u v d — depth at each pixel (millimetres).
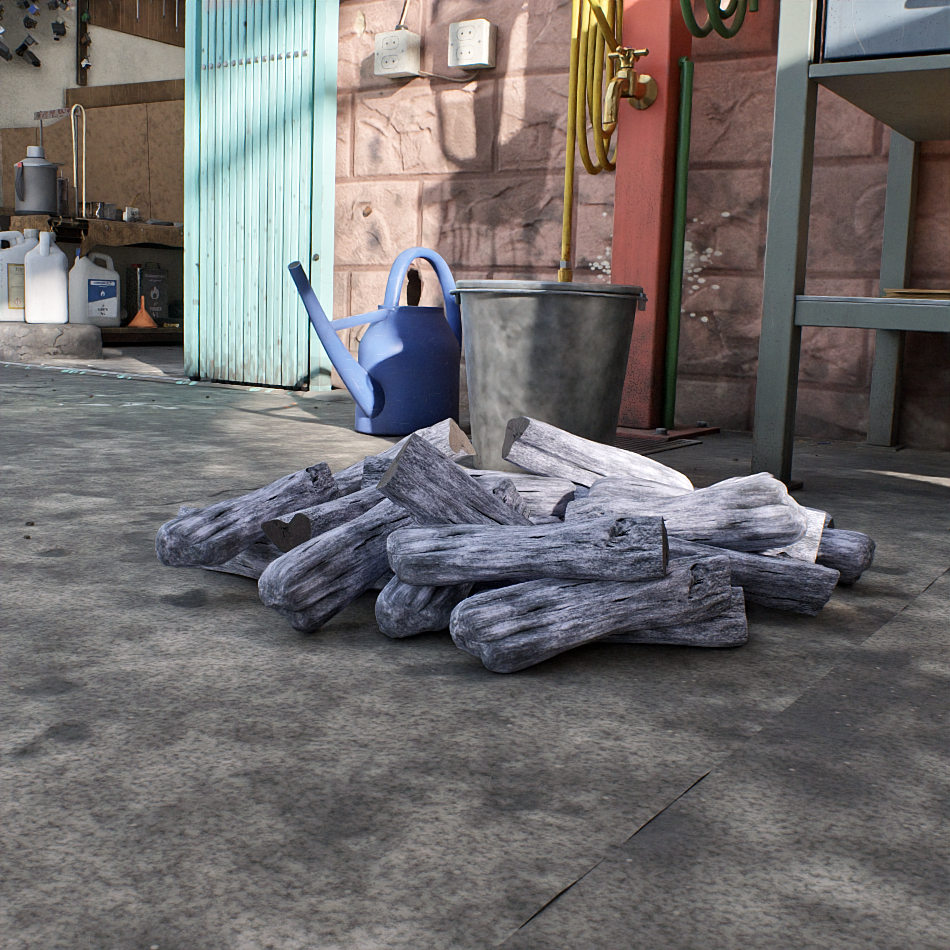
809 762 532
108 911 381
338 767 506
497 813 467
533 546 674
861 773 520
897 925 388
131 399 2228
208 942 366
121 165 4705
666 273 1870
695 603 680
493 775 504
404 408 1755
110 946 361
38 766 499
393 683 622
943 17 1196
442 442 1043
